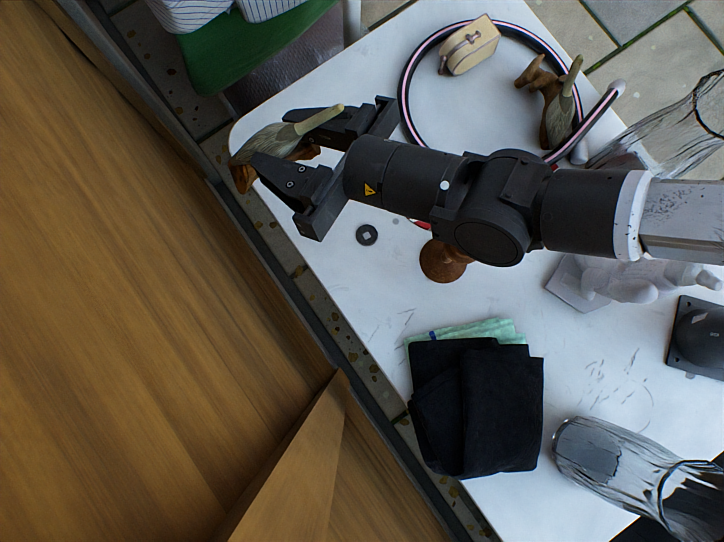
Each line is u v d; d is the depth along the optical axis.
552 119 0.595
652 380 0.617
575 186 0.330
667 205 0.307
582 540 0.593
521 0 0.683
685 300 0.625
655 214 0.309
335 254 0.637
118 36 1.465
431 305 0.629
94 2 1.479
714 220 0.290
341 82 0.667
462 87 0.666
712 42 1.453
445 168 0.381
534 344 0.622
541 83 0.626
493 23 0.624
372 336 0.624
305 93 0.665
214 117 1.419
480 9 0.681
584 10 1.462
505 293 0.631
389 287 0.632
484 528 1.276
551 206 0.336
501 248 0.369
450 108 0.662
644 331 0.624
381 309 0.628
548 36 0.676
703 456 0.605
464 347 0.595
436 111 0.662
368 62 0.671
